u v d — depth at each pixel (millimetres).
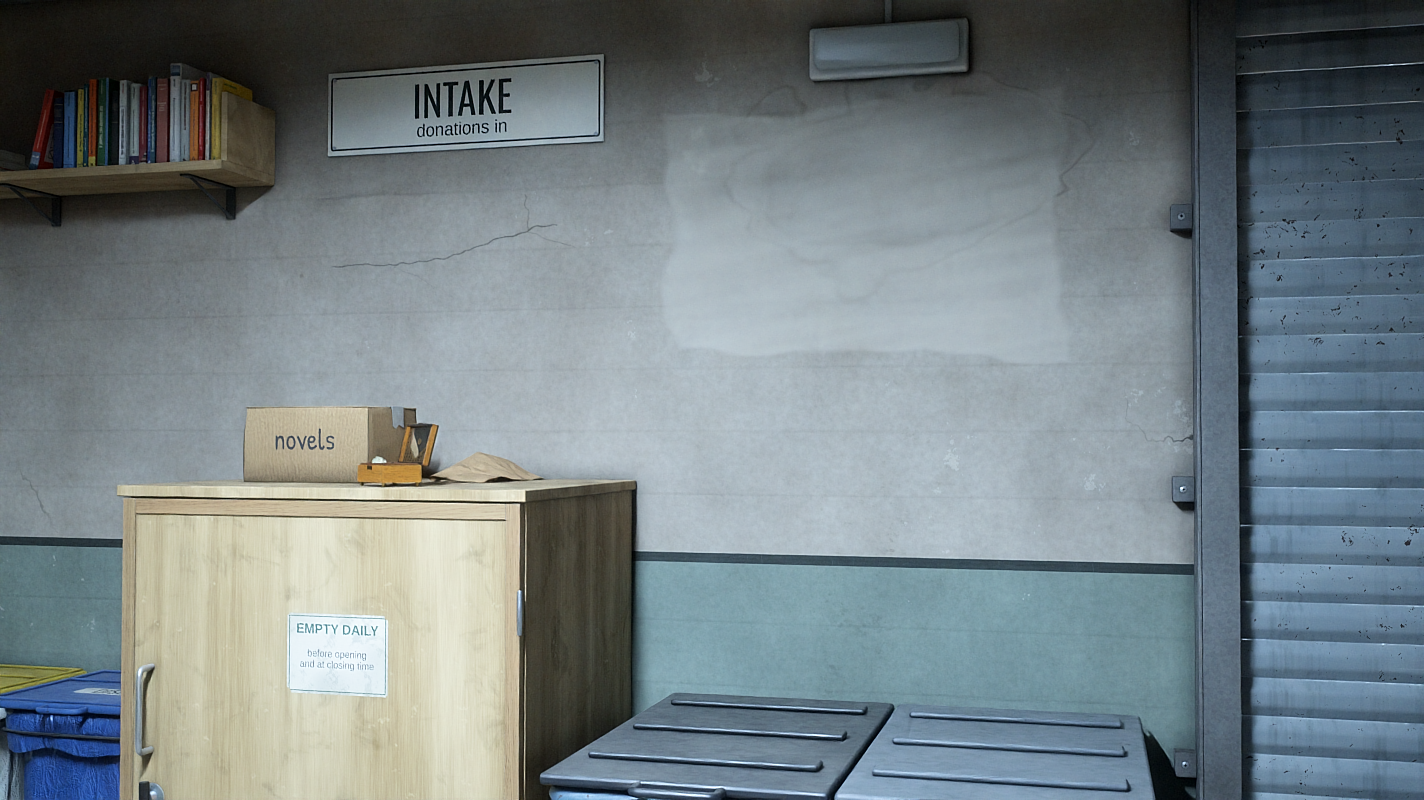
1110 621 2900
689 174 3159
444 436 3296
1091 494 2917
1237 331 2754
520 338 3254
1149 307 2897
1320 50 2772
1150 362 2893
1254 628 2776
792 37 3106
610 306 3199
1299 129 2778
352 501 2639
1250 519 2788
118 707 3012
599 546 2958
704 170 3150
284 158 3425
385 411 2961
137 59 3540
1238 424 2749
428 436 2739
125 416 3522
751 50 3129
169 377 3492
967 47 2977
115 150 3331
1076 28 2949
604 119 3215
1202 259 2774
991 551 2966
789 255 3095
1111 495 2906
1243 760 2781
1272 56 2795
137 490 2753
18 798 3330
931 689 2991
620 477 3182
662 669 3145
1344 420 2746
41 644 3568
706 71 3155
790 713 2842
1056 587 2930
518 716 2542
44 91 3609
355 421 2903
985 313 2982
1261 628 2772
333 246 3384
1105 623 2903
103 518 3530
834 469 3057
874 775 2316
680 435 3148
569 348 3222
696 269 3149
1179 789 2857
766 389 3100
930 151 3021
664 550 3151
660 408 3162
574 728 2809
